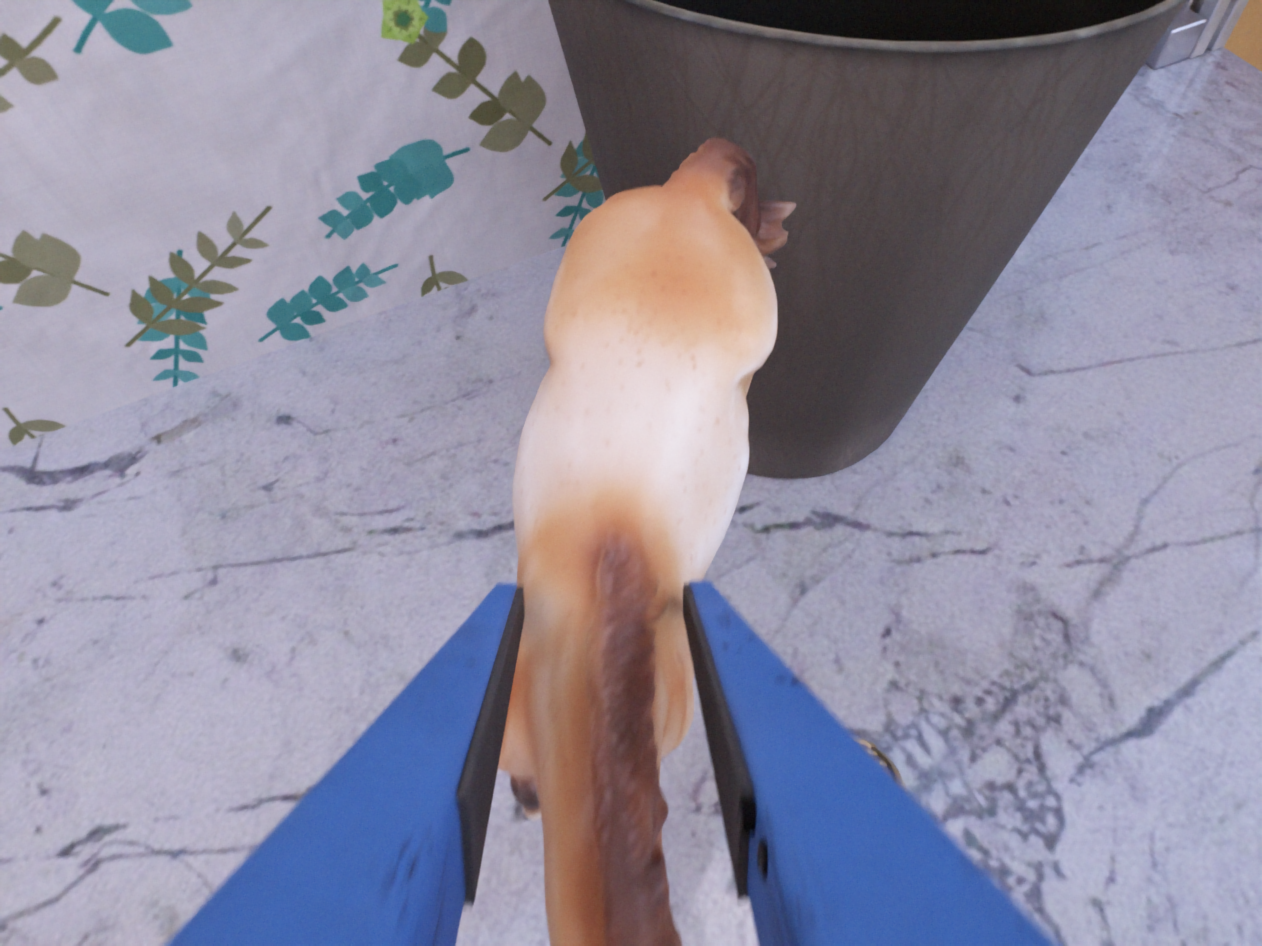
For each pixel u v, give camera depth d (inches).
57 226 19.09
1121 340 22.49
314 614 19.71
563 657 5.69
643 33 11.94
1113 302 23.24
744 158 8.32
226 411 23.26
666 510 6.40
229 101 18.59
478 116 21.39
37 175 18.07
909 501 20.27
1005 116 11.46
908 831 3.14
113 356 22.31
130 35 16.79
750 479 20.91
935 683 17.84
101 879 16.80
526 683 6.02
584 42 13.20
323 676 18.86
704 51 11.57
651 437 6.44
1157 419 21.05
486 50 20.14
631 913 4.44
